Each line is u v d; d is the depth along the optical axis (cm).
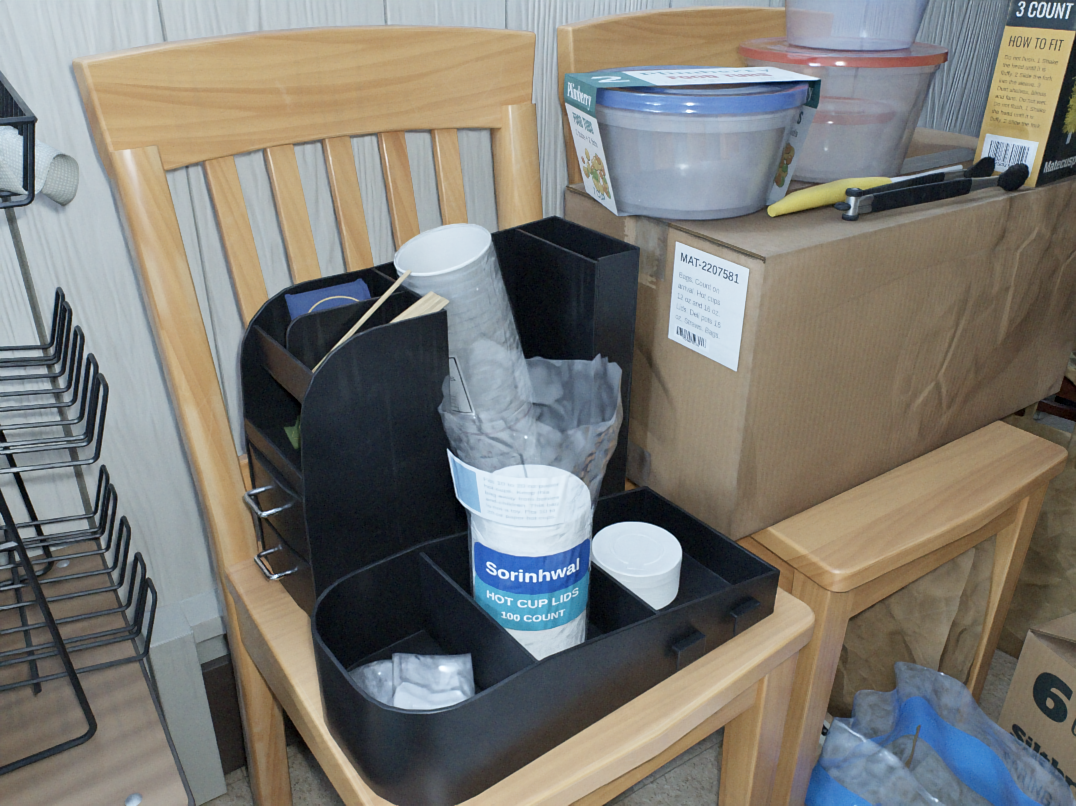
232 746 116.8
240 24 89.8
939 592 115.2
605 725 71.6
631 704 73.6
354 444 75.2
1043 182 101.5
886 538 94.1
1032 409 140.0
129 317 94.9
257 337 79.6
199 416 83.3
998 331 106.9
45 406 74.0
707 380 88.3
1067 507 130.2
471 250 85.1
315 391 71.0
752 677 78.5
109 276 92.2
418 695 73.6
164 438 102.3
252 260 85.9
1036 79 97.3
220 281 98.8
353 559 79.8
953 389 106.4
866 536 94.4
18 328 89.4
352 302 82.3
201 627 108.4
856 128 147.0
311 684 75.1
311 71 84.6
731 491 89.7
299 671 76.4
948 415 108.4
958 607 118.1
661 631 72.7
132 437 100.2
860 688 124.9
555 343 92.7
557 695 67.1
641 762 71.2
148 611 109.8
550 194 118.6
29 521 97.4
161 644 104.9
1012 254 102.1
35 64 81.6
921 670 116.4
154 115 76.6
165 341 80.2
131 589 80.8
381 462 77.6
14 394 75.2
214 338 101.0
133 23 84.6
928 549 95.8
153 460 102.6
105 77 73.0
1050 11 94.4
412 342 74.8
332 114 87.3
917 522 96.8
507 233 92.8
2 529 89.7
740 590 78.1
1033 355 115.5
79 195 87.8
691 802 119.2
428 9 99.8
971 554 113.8
